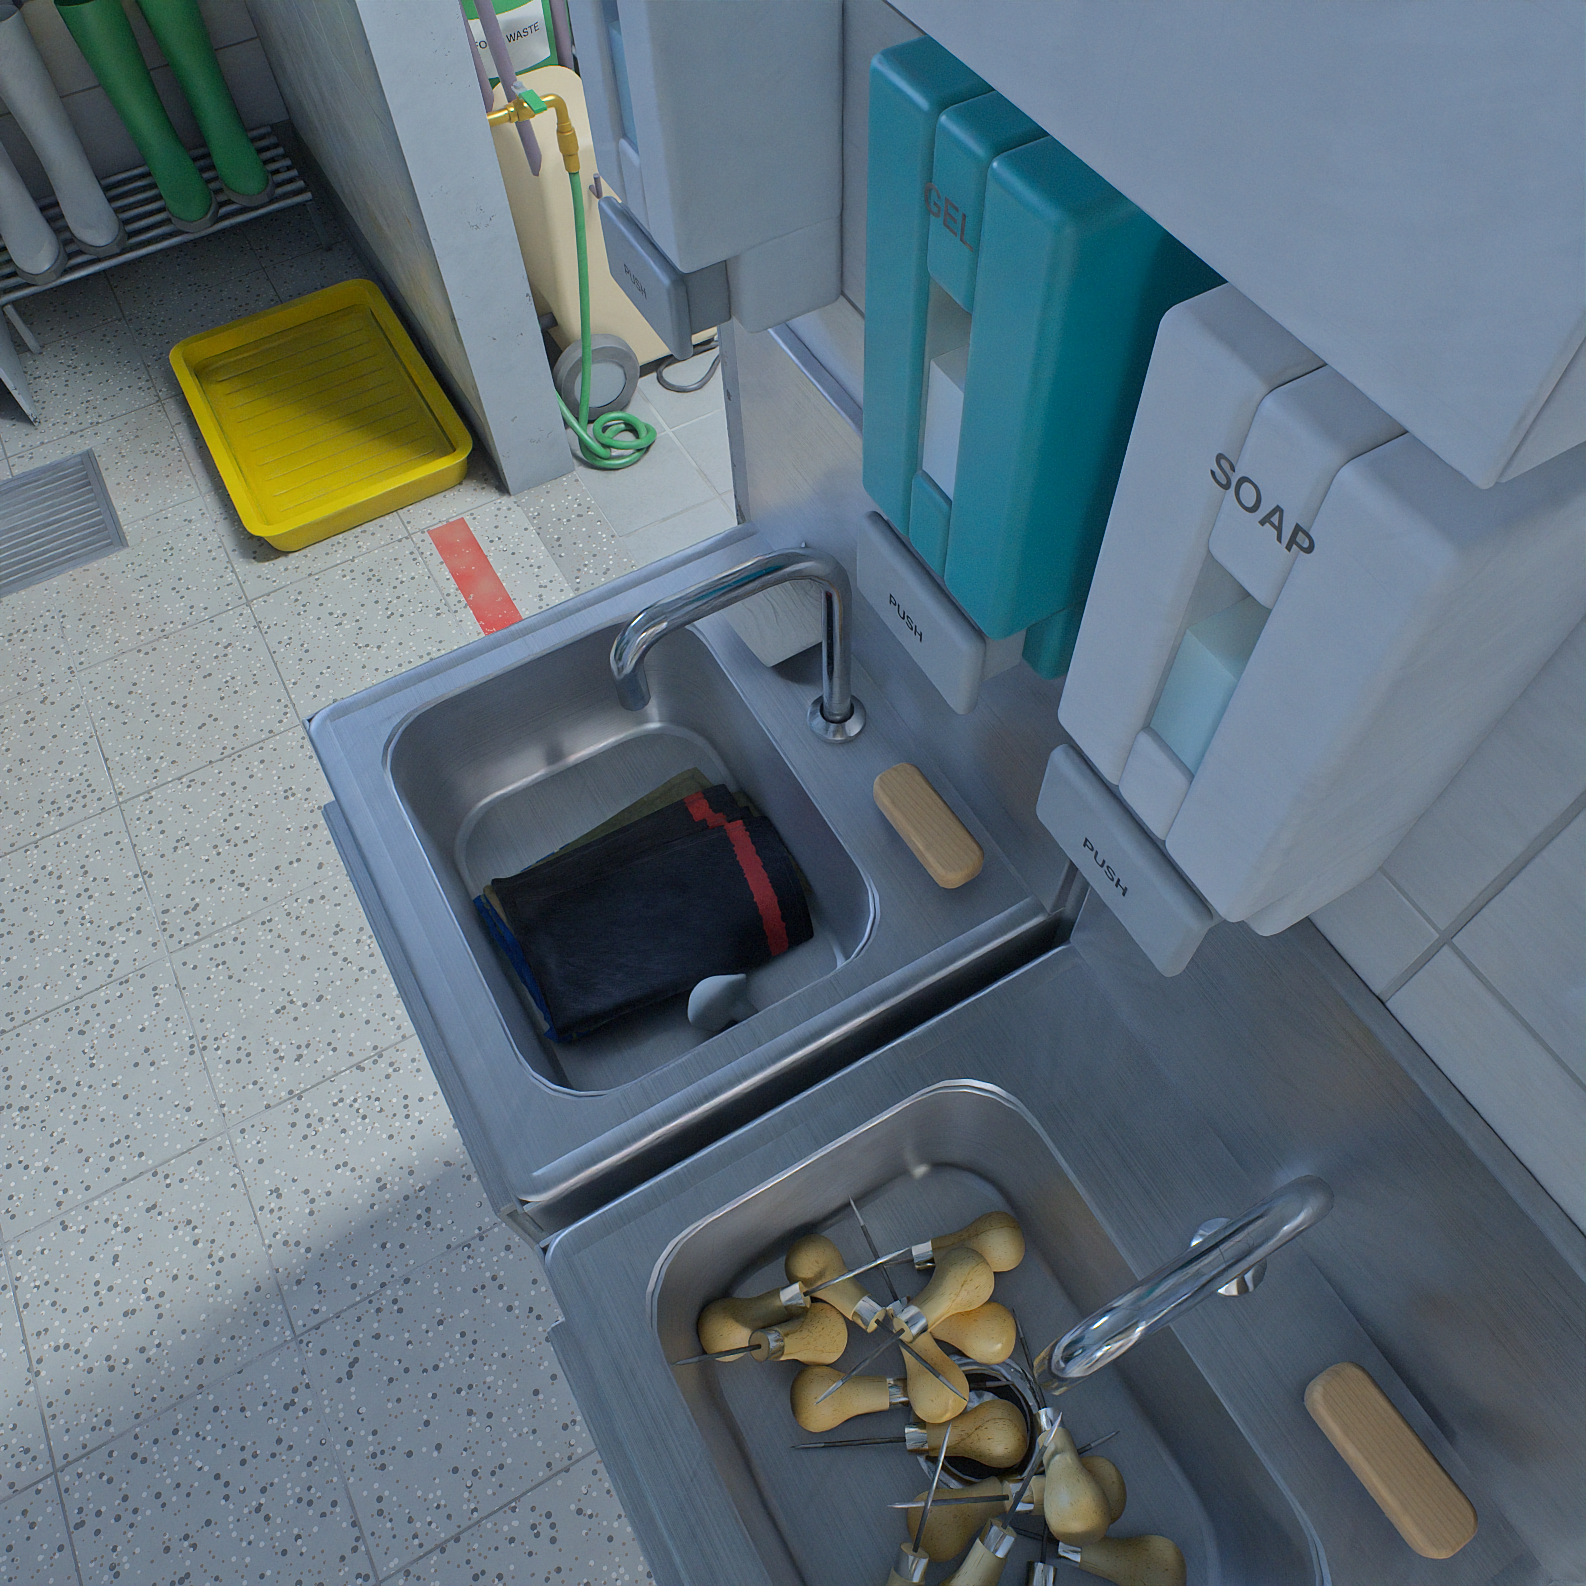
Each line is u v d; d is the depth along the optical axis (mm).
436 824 970
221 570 2165
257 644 2077
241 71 2570
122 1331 1520
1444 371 214
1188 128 240
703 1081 764
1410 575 289
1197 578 368
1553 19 171
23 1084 1687
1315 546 313
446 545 2181
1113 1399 786
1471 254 199
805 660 931
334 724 910
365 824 864
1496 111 185
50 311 2549
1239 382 312
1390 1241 611
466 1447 1446
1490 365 205
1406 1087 538
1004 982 792
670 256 639
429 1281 1543
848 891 882
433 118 1663
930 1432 756
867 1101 755
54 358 2471
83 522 2234
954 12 288
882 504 542
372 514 2202
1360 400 304
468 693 931
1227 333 318
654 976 905
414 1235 1572
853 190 642
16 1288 1549
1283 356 313
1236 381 312
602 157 663
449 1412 1465
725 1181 732
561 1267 708
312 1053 1701
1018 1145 781
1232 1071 682
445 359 2233
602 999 893
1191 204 249
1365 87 202
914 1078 762
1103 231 353
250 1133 1645
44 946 1795
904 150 398
